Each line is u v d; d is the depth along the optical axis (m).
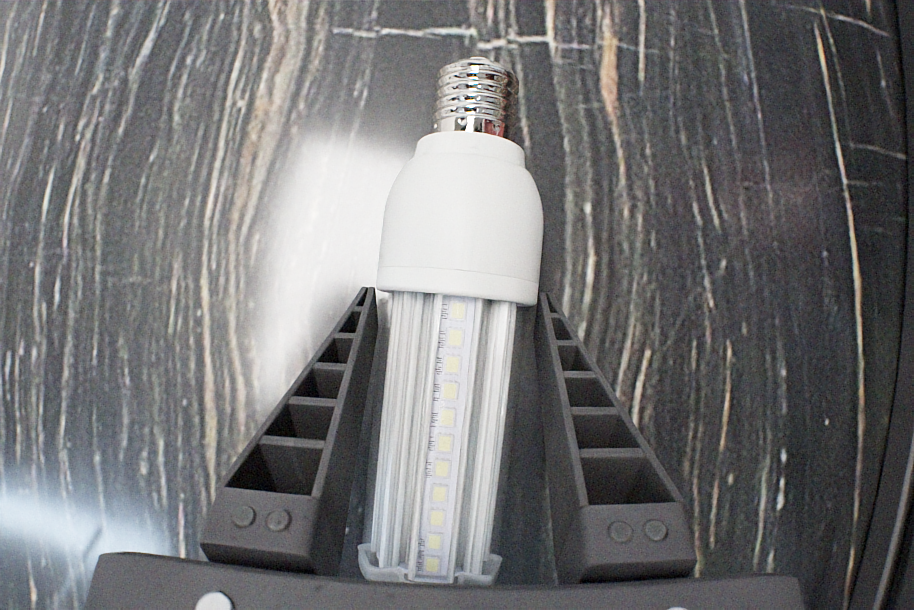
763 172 0.192
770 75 0.195
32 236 0.178
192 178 0.182
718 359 0.186
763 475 0.184
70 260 0.178
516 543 0.178
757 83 0.195
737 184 0.191
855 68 0.198
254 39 0.187
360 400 0.137
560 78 0.191
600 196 0.188
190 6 0.187
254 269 0.181
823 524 0.183
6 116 0.181
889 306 0.191
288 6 0.188
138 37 0.185
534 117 0.189
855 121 0.196
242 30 0.187
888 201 0.194
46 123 0.181
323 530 0.096
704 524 0.182
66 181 0.180
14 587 0.167
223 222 0.182
